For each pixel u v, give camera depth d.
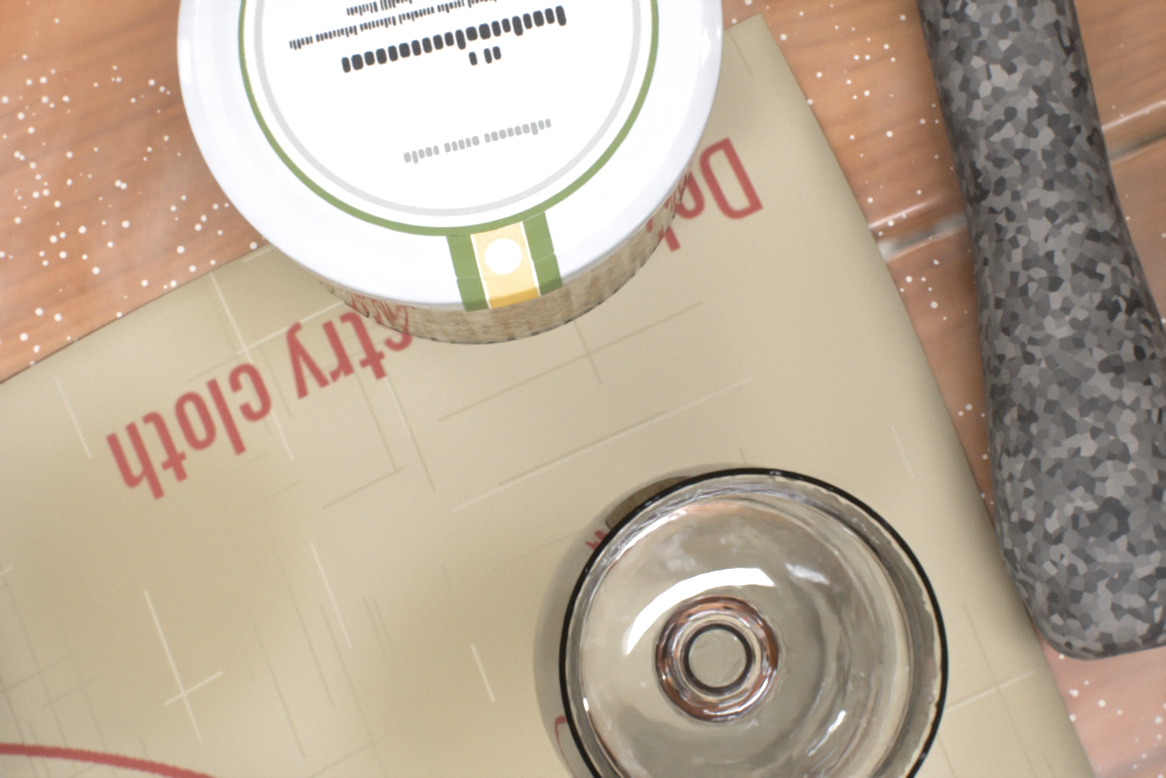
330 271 0.367
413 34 0.372
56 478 0.431
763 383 0.431
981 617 0.426
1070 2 0.415
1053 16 0.410
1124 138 0.437
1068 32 0.411
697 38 0.369
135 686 0.427
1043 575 0.397
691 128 0.368
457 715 0.427
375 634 0.429
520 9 0.372
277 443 0.433
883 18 0.438
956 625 0.426
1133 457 0.391
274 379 0.434
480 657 0.428
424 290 0.366
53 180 0.441
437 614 0.429
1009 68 0.407
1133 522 0.389
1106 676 0.425
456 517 0.431
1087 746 0.424
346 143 0.369
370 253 0.366
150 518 0.431
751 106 0.436
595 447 0.431
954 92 0.414
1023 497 0.399
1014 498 0.401
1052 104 0.406
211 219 0.439
